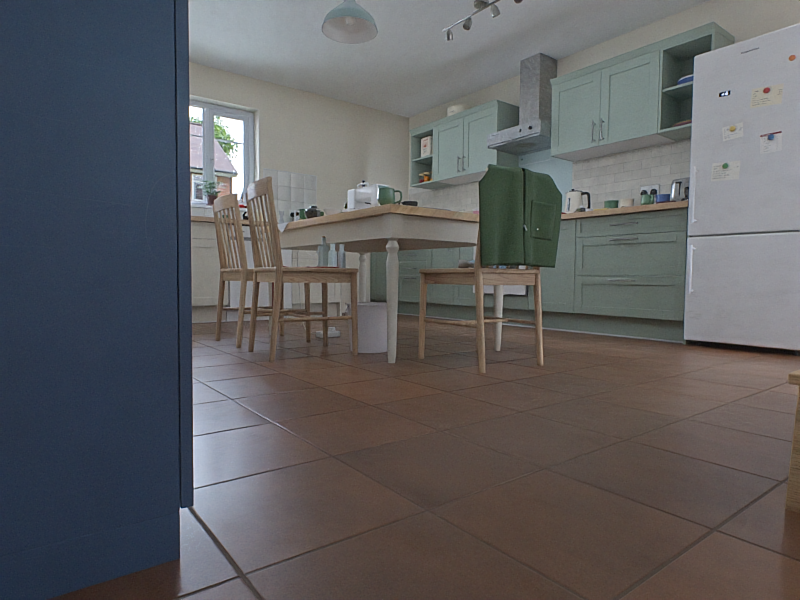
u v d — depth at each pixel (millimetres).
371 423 1426
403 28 4072
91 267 654
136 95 676
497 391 1846
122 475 686
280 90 5299
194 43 4371
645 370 2304
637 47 4042
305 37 4242
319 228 2965
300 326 4183
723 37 3385
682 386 1964
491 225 2141
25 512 623
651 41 3954
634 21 3926
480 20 3934
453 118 5233
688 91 3572
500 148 4717
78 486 656
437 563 730
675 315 3297
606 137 3914
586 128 4055
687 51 3579
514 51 4465
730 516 885
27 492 623
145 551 708
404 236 2450
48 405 632
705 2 3645
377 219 2499
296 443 1249
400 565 724
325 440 1274
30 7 604
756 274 2868
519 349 2948
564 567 723
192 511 886
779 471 1096
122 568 692
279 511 887
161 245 703
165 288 709
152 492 710
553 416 1517
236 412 1527
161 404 712
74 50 632
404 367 2320
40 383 626
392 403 1655
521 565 727
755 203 2864
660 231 3361
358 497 946
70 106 632
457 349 2923
